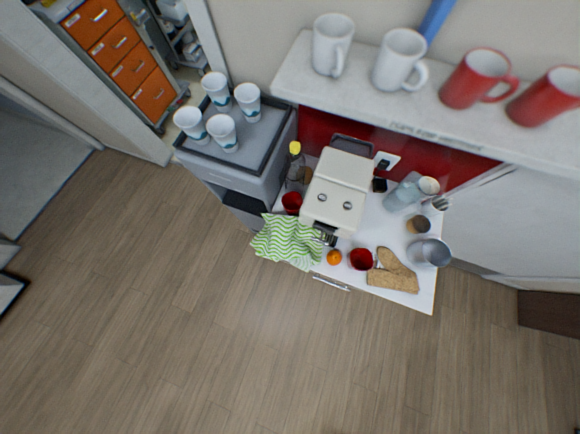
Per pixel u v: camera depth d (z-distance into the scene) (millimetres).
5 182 1739
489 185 652
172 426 1214
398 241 709
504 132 336
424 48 310
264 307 1436
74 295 1448
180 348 1346
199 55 2050
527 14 306
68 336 1363
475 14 323
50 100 1315
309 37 411
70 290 1459
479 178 620
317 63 359
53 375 1292
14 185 1730
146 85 1595
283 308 1435
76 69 1049
